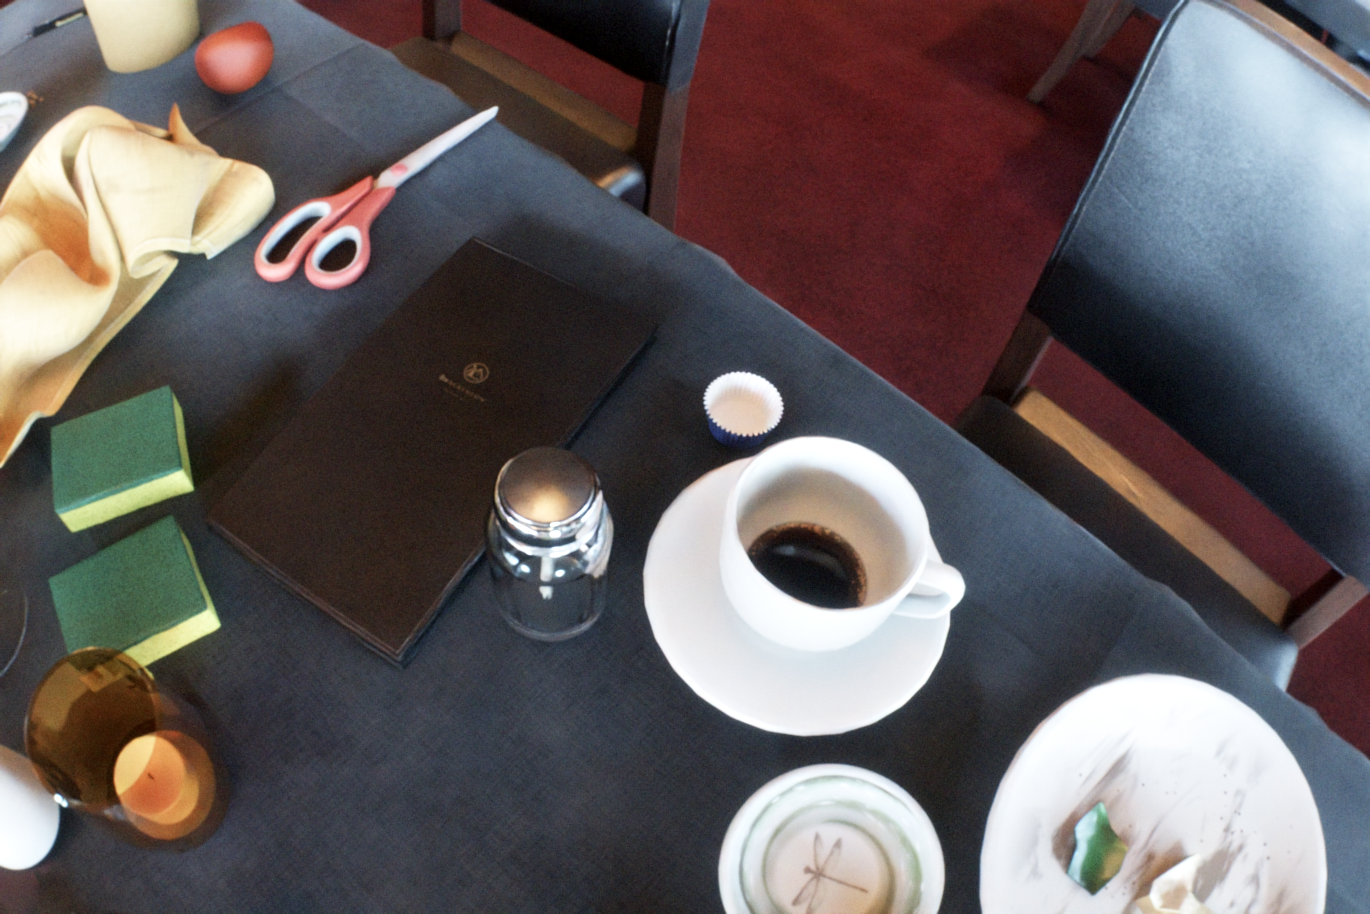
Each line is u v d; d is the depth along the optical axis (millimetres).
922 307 1649
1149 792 410
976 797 413
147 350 498
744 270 1644
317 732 394
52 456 424
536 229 583
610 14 951
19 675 378
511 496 361
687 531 459
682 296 564
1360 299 602
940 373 1567
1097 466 895
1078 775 412
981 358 1599
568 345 515
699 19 931
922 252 1732
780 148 1856
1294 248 625
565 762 404
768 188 1779
